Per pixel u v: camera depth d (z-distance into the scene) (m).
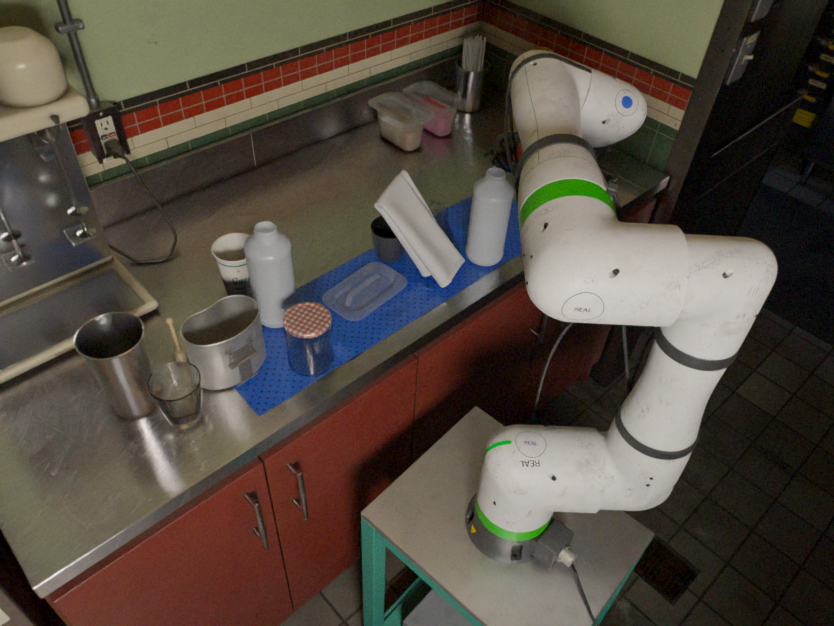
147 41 1.392
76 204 1.196
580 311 0.780
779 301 2.804
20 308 1.289
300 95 1.740
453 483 1.277
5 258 1.224
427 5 1.879
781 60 1.935
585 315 0.787
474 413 1.398
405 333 1.343
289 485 1.316
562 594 1.137
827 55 3.355
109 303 1.312
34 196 1.208
